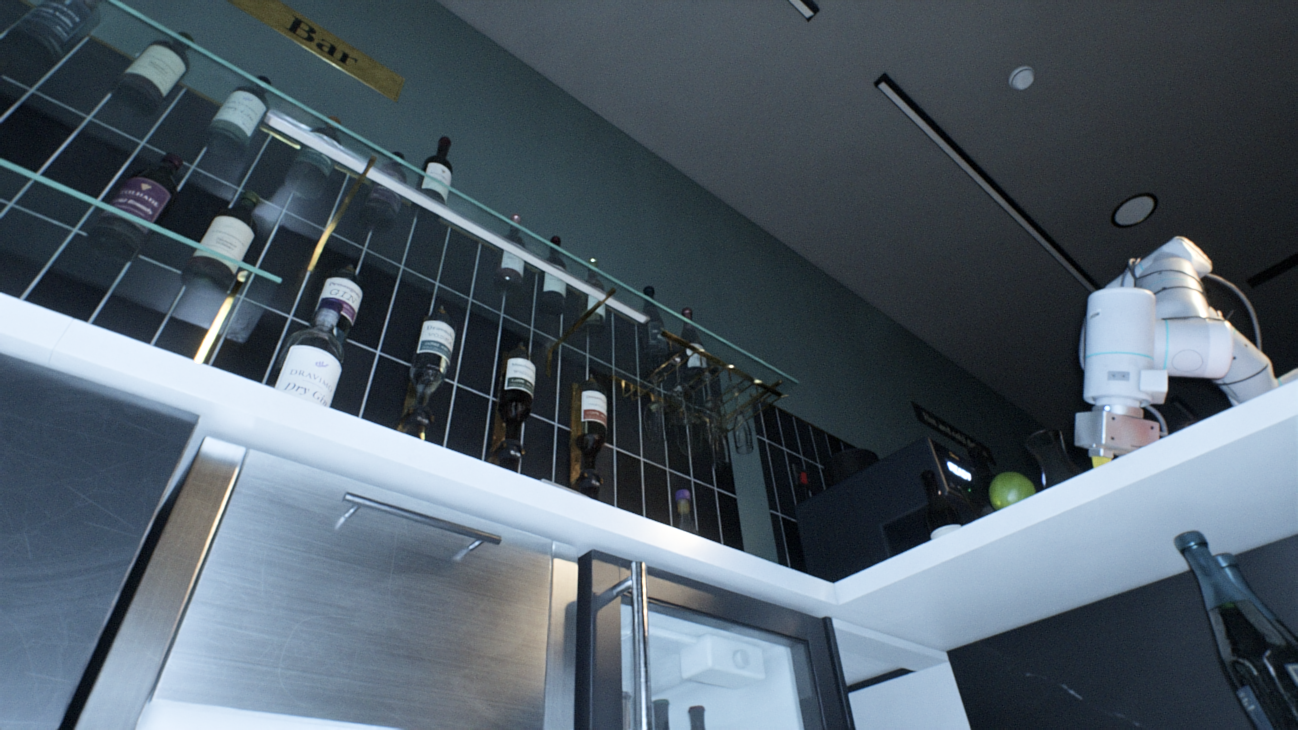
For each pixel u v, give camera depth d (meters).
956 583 1.227
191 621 0.667
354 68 2.166
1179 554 1.182
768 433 2.591
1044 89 3.147
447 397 1.707
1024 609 1.342
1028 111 3.227
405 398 1.615
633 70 2.981
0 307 0.661
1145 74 3.118
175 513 0.708
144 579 0.662
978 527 1.130
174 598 0.669
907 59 3.007
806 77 3.045
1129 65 3.081
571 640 0.929
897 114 3.204
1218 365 1.181
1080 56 3.038
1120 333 1.163
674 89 3.056
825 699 1.174
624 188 2.906
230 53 1.863
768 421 2.637
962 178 3.492
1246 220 3.798
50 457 0.644
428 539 0.872
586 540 1.030
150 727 0.624
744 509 2.254
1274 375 4.895
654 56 2.940
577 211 2.569
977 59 3.024
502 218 1.680
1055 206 3.657
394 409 1.590
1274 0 2.897
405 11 2.541
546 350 2.036
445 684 0.790
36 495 0.622
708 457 2.269
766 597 1.231
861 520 2.081
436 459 0.885
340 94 2.062
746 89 3.073
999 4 2.850
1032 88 3.141
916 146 3.338
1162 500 1.029
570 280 1.827
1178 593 1.232
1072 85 3.140
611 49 2.908
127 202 1.275
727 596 1.154
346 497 0.788
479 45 2.760
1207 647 1.173
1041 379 4.789
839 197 3.541
